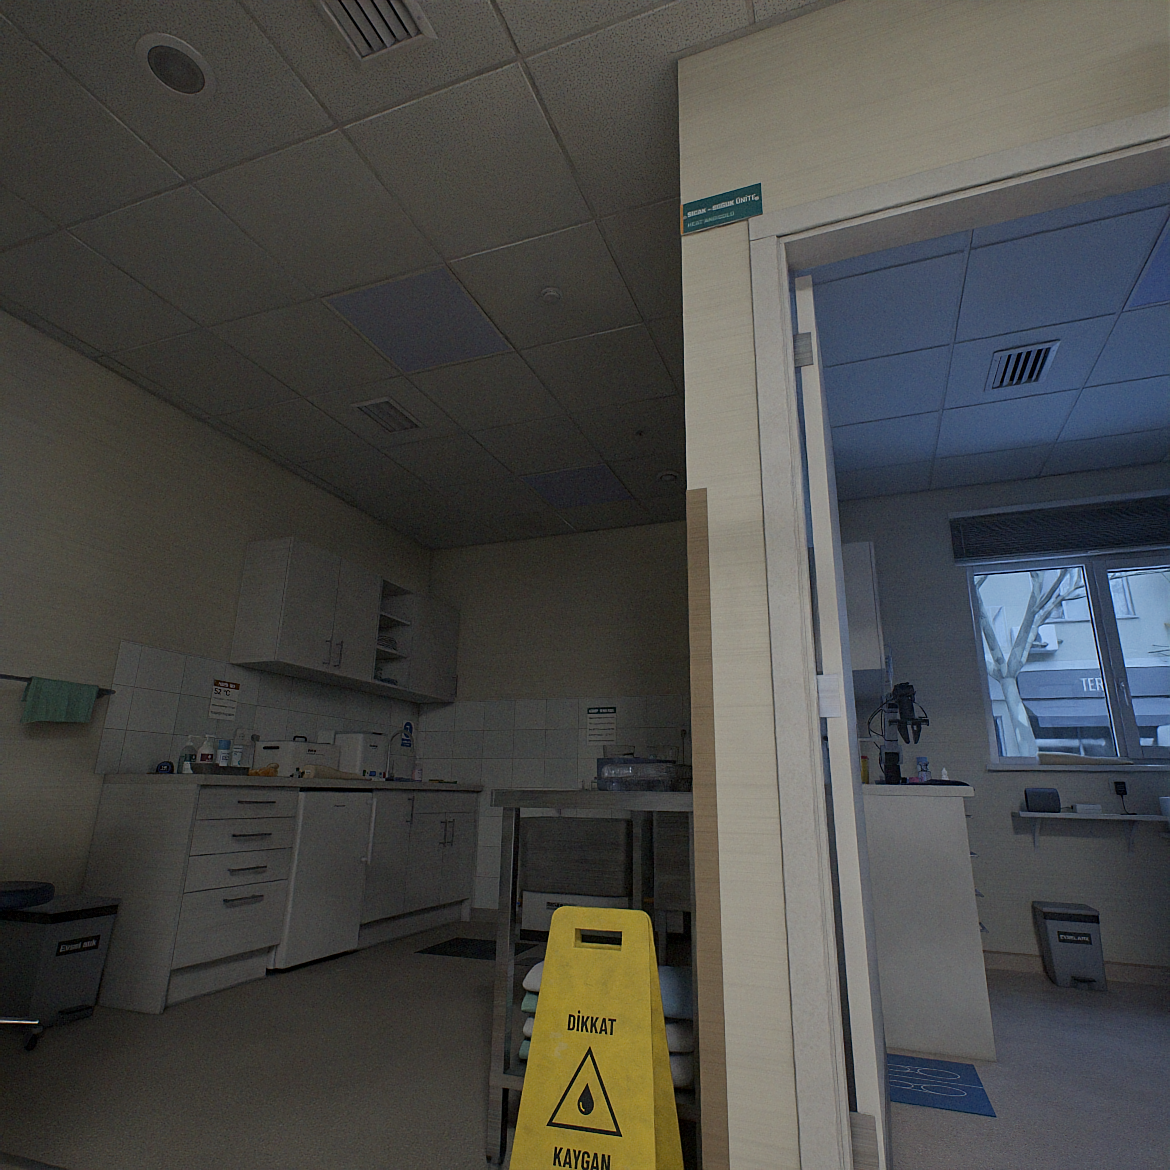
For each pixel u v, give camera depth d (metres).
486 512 5.150
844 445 4.089
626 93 2.072
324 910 3.691
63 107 2.156
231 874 3.208
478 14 1.872
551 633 5.369
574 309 2.985
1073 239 2.583
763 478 1.559
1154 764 3.933
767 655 1.470
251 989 3.219
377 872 4.126
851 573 3.498
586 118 2.149
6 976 2.717
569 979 1.462
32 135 2.250
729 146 1.837
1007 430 3.899
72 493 3.265
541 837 4.463
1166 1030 2.903
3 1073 2.261
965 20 1.687
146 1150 1.787
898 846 2.760
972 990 2.565
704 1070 1.316
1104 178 1.526
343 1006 2.980
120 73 2.050
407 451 4.251
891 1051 2.568
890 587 4.591
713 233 1.786
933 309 2.953
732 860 1.393
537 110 2.127
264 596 4.011
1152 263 2.690
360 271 2.792
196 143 2.261
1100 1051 2.632
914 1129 1.966
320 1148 1.801
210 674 3.853
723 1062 1.308
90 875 3.162
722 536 1.571
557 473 4.499
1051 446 4.079
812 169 1.731
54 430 3.217
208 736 3.724
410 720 5.484
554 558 5.527
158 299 2.978
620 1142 1.305
